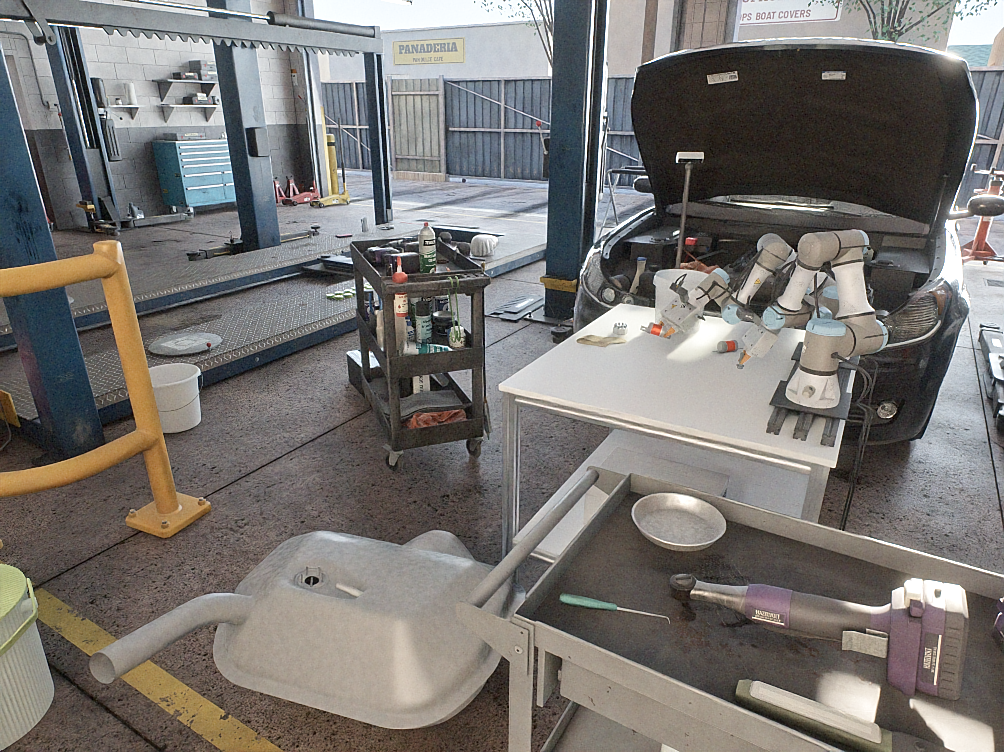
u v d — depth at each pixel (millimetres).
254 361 3977
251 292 5711
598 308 3211
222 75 6378
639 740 1144
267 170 6833
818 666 824
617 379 1925
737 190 3766
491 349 4390
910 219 3424
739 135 3348
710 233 3886
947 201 3197
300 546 1851
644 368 2008
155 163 9413
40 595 2165
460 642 1572
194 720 1726
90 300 4831
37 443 3054
